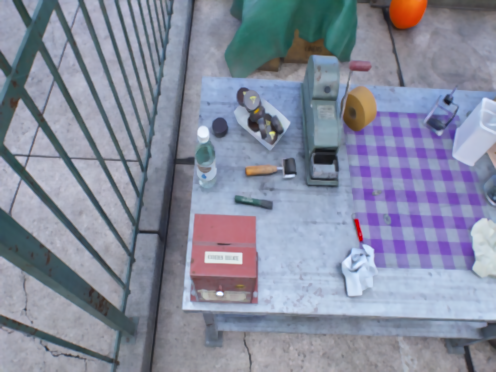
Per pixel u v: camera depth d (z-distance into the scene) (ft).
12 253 2.206
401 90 4.273
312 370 5.230
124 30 4.403
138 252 5.444
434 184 3.707
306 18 6.977
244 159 3.735
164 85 6.937
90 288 3.364
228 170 3.666
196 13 8.543
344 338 5.448
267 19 6.798
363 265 3.108
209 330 4.652
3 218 2.070
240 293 2.811
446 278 3.270
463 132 3.803
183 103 7.314
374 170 3.748
